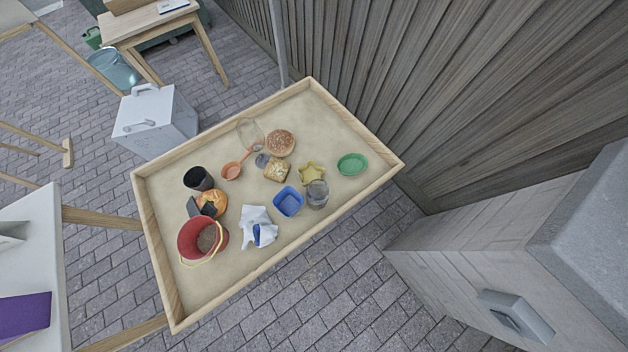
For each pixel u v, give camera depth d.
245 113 0.773
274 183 0.676
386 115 0.960
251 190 0.670
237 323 0.941
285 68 1.270
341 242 1.078
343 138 0.741
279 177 0.643
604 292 0.237
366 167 0.679
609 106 0.366
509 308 0.388
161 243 0.599
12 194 1.366
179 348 0.906
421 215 1.113
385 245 1.055
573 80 0.391
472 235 0.516
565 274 0.268
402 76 0.757
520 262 0.354
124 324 0.961
